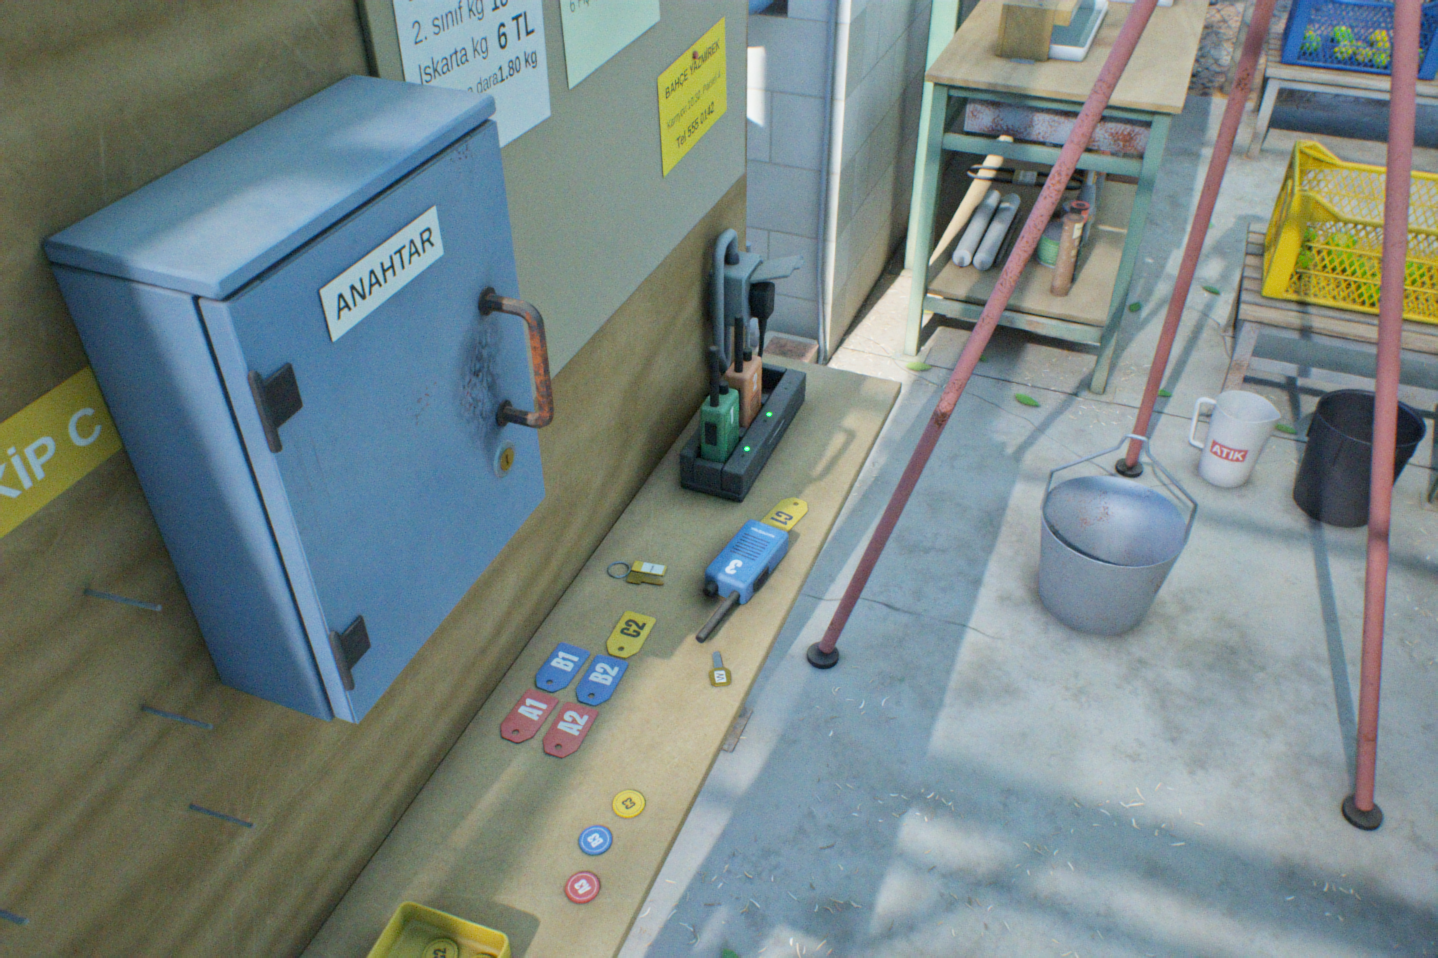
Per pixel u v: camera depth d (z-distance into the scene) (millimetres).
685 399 1632
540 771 1188
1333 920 2038
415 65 876
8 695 676
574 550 1393
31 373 640
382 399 748
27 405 642
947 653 2542
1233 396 2954
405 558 819
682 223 1447
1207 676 2482
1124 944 2007
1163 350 2641
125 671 758
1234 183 4413
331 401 699
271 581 737
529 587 1300
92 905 780
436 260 768
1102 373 3267
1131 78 2899
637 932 2036
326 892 1053
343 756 1026
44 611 686
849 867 2131
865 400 1701
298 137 731
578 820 1141
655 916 2059
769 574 1413
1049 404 3280
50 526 676
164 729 805
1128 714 2403
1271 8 1935
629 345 1402
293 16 759
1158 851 2150
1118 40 1747
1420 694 2436
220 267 597
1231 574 2728
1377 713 2086
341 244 674
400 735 1110
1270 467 3044
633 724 1234
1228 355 3470
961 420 3225
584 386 1311
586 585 1402
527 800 1160
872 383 1736
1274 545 2805
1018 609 2645
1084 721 2390
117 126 654
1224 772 2286
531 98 1042
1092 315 3237
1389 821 2194
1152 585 2472
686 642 1326
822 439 1627
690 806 1164
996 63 2996
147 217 644
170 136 690
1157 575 2447
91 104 635
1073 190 3874
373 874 1097
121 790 780
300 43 771
